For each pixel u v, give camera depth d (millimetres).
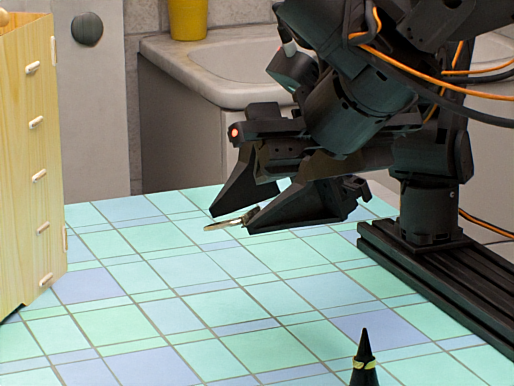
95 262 1572
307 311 1432
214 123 2107
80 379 1291
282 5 1036
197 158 2202
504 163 2256
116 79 2182
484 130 2226
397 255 1505
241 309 1439
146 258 1581
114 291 1490
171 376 1294
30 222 1447
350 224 1678
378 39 1031
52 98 1477
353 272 1532
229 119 2066
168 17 2445
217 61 2364
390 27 1045
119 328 1399
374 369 1247
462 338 1364
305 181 1244
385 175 2184
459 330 1382
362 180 1243
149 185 2467
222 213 1300
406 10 1027
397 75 1009
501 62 2199
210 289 1492
